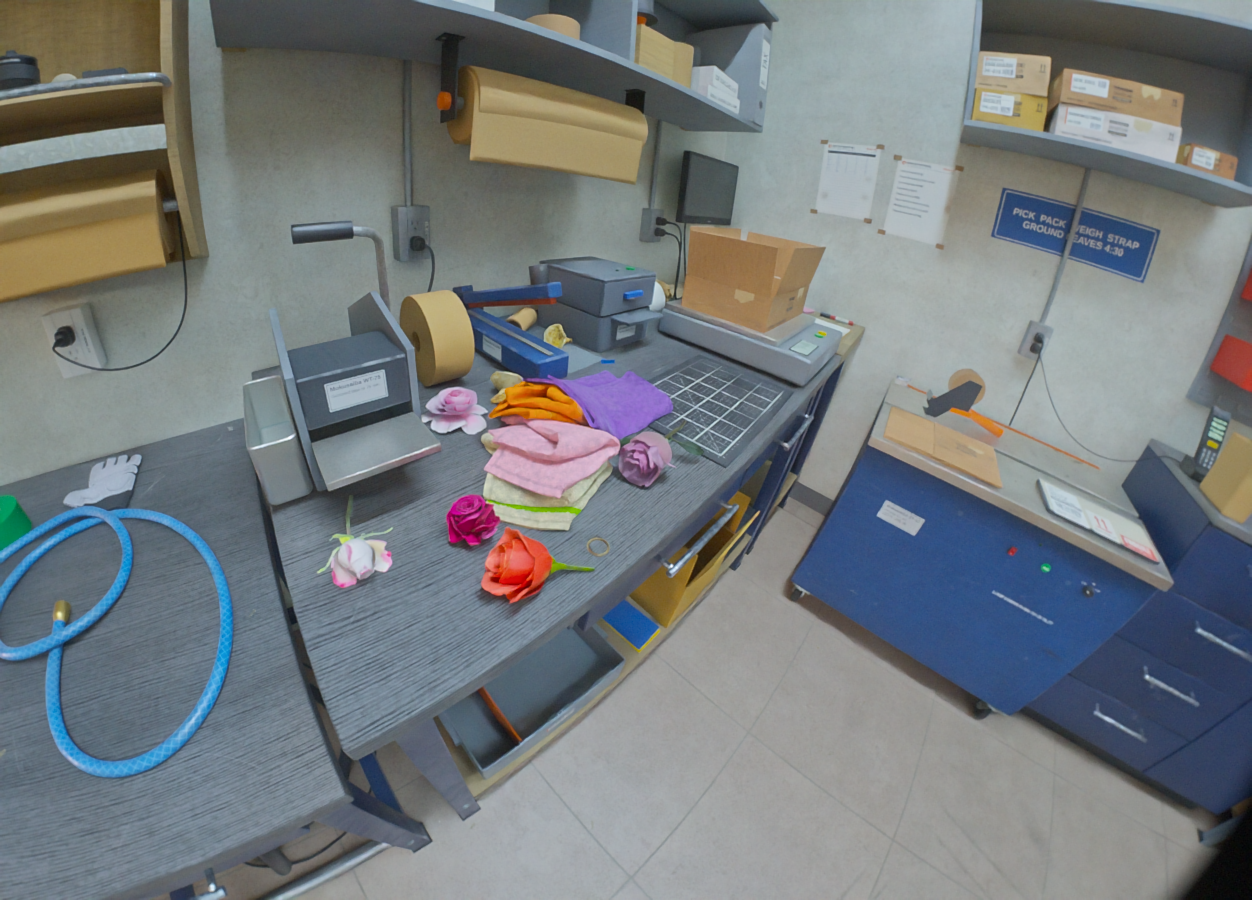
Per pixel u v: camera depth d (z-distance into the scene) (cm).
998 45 65.5
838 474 147.2
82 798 13.7
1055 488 58.3
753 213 154.6
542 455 45.9
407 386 46.5
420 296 67.0
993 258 88.0
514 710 73.2
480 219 96.2
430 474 49.9
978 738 58.3
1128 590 35.5
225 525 47.9
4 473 41.9
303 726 27.1
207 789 19.3
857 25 98.4
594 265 95.0
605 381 73.5
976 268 93.2
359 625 29.9
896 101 98.5
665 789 67.7
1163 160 32.7
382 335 49.8
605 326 87.0
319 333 80.4
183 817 16.5
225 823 17.4
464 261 97.7
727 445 57.7
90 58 34.9
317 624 29.2
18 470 43.9
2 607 24.7
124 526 42.9
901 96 96.6
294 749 24.9
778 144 137.4
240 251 64.3
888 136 104.7
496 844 56.5
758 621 110.9
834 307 137.2
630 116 80.3
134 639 29.3
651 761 74.5
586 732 82.2
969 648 66.6
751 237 108.4
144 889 10.7
